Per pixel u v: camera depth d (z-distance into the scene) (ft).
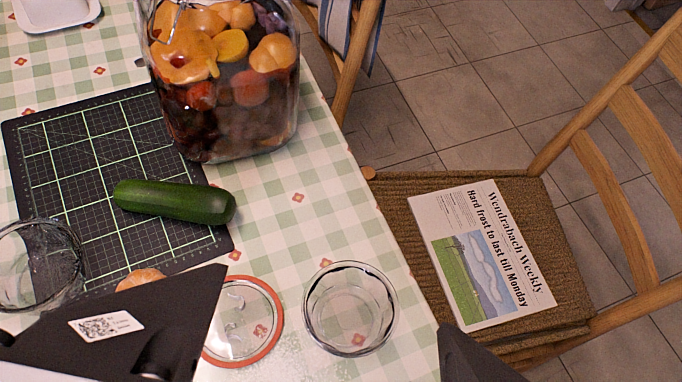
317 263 1.997
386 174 3.469
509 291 3.076
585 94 6.182
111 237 1.948
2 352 0.276
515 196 3.480
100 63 2.404
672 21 2.474
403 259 2.048
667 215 5.370
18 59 2.363
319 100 2.433
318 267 1.989
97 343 0.310
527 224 3.376
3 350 0.278
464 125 5.712
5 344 0.287
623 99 2.811
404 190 3.428
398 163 5.339
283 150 2.260
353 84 3.123
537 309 3.035
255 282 1.897
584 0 7.161
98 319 0.333
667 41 2.535
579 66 6.433
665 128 6.031
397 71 6.037
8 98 2.243
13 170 2.050
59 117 2.207
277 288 1.926
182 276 0.435
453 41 6.419
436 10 6.696
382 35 6.333
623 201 2.877
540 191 3.520
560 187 5.408
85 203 2.010
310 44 6.113
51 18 2.437
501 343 2.998
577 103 6.088
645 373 4.453
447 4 6.785
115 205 2.019
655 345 4.599
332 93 5.745
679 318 4.764
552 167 5.537
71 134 2.169
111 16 2.572
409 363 1.835
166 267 1.910
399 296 1.963
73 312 0.333
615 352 4.523
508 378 0.452
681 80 2.510
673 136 5.978
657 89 6.369
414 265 3.132
